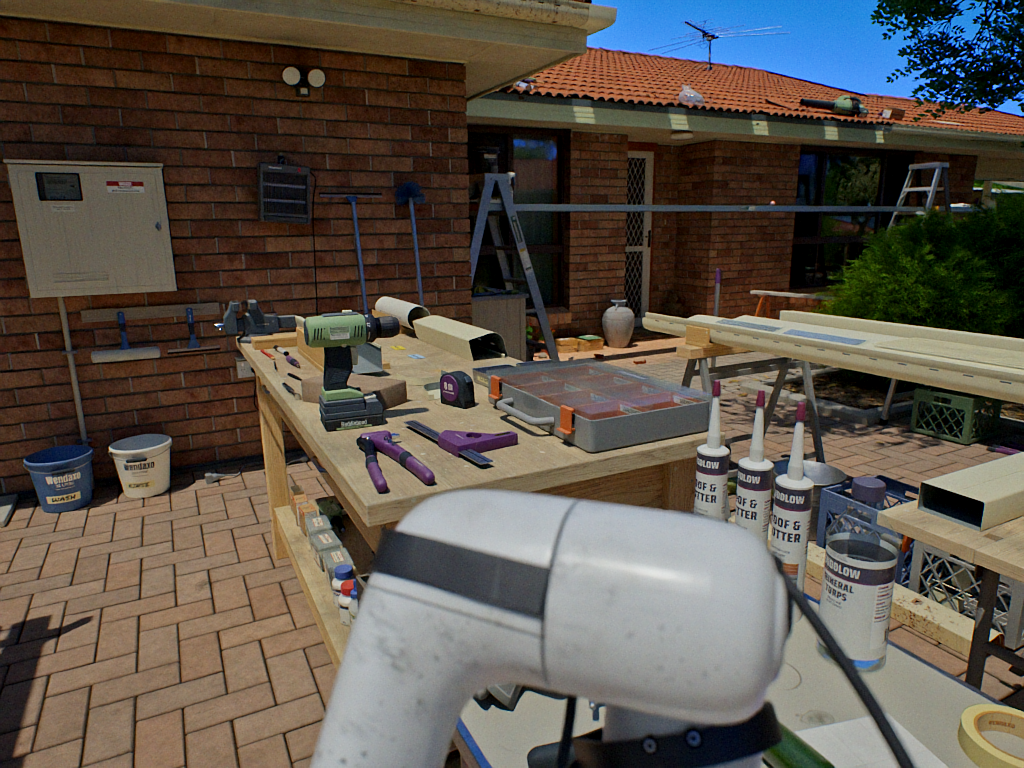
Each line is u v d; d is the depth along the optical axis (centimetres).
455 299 414.5
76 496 314.5
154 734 174.1
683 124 667.1
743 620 23.5
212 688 191.2
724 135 731.8
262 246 357.6
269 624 221.8
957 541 100.4
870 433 413.6
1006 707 76.8
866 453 378.0
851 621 85.3
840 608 86.0
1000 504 104.3
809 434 412.7
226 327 234.5
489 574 26.4
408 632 26.7
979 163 1022.7
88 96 310.8
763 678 23.9
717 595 23.9
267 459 255.4
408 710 26.4
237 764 164.1
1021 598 197.6
